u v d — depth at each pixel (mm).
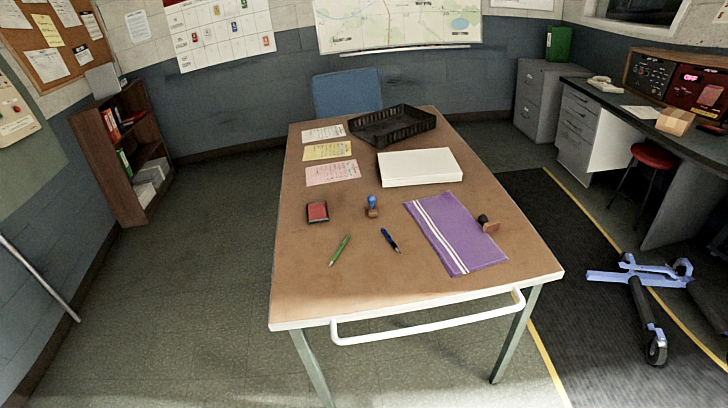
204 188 2896
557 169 2586
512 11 2718
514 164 2692
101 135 2043
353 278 921
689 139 1349
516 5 2666
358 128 1661
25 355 1398
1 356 1291
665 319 1380
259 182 2853
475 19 2752
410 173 1232
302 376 1477
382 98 3200
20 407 1325
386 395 1370
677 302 1442
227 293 1913
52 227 1731
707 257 1640
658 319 1389
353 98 2125
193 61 2706
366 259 971
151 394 1406
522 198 2323
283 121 3227
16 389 1322
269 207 2546
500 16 2751
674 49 1739
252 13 2535
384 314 848
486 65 3065
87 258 2052
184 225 2490
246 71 2871
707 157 1197
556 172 2552
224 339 1663
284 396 1402
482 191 1169
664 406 1077
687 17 1635
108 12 2276
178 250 2262
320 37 2757
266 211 2510
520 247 939
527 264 886
